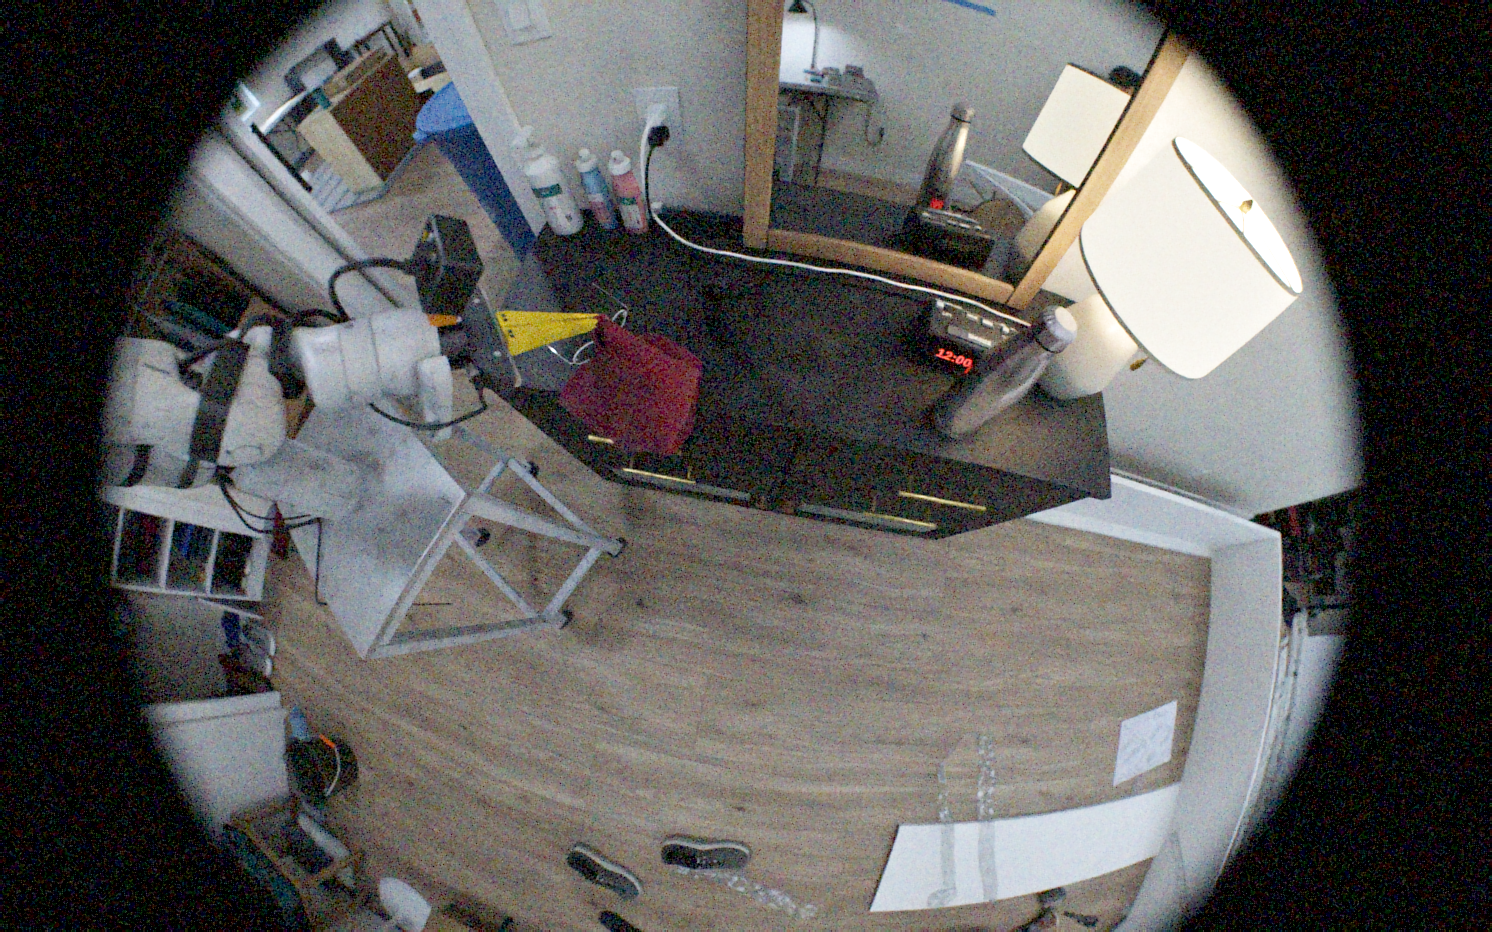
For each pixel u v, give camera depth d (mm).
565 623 1258
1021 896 937
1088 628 1205
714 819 1115
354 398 240
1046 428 544
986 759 1120
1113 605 1217
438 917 833
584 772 1161
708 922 1001
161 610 805
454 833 1079
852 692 1209
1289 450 638
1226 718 869
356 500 515
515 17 298
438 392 254
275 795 957
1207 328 239
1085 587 1244
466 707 1213
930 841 1037
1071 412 549
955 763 1126
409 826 1073
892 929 955
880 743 1162
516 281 635
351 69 1226
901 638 1243
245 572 1220
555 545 1347
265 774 940
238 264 777
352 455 534
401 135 1908
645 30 344
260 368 179
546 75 407
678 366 503
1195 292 227
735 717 1202
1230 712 859
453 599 1308
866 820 1094
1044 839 987
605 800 1135
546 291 625
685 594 1300
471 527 1370
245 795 781
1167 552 1248
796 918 996
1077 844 957
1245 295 183
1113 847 922
